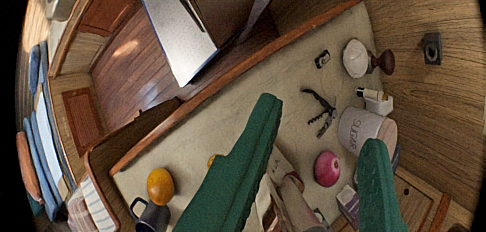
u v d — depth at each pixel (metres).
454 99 0.106
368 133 0.251
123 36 0.946
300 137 0.349
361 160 0.059
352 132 0.302
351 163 0.394
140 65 1.014
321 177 0.310
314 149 0.360
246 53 1.148
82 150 0.600
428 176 0.211
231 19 0.609
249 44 1.143
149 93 1.057
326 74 0.341
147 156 0.297
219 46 0.892
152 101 1.069
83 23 0.471
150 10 0.838
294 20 0.846
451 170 0.112
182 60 0.928
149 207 0.270
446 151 0.138
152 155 0.299
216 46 0.843
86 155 0.214
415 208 0.211
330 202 0.399
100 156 0.270
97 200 0.275
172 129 0.301
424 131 0.228
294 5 0.770
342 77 0.350
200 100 0.270
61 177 0.339
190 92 1.116
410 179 0.285
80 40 0.533
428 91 0.196
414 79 0.242
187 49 0.925
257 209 0.200
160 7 0.850
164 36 0.884
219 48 0.959
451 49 0.095
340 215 0.421
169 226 0.327
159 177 0.259
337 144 0.372
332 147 0.370
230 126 0.320
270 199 0.194
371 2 0.314
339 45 0.338
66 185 0.361
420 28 0.177
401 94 0.307
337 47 0.338
